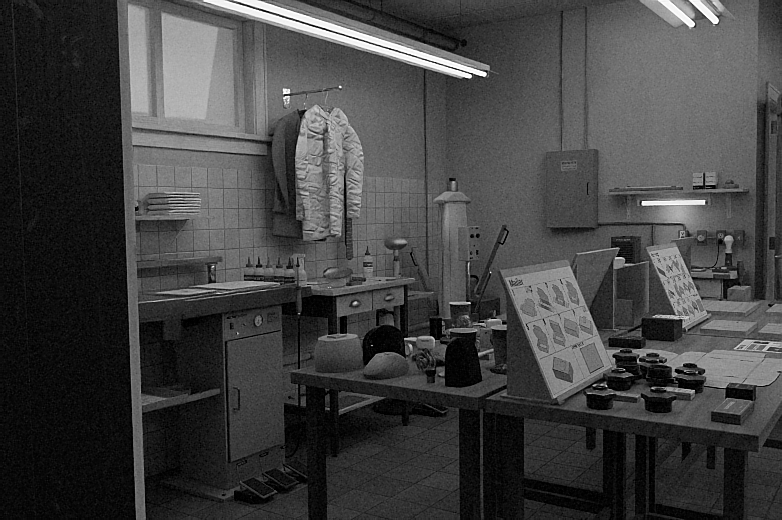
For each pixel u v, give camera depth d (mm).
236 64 4346
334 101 4973
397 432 4519
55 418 249
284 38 4562
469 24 5953
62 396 251
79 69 254
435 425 4656
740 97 4956
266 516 3288
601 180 5497
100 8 260
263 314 3712
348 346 2168
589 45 5487
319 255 4872
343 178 4612
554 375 1807
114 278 267
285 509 3364
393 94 5540
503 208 5940
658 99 5243
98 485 263
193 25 4111
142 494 290
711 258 5114
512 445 1833
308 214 4235
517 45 5794
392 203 5551
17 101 236
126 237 281
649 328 2616
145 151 3748
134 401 286
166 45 3965
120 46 277
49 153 245
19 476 227
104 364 264
